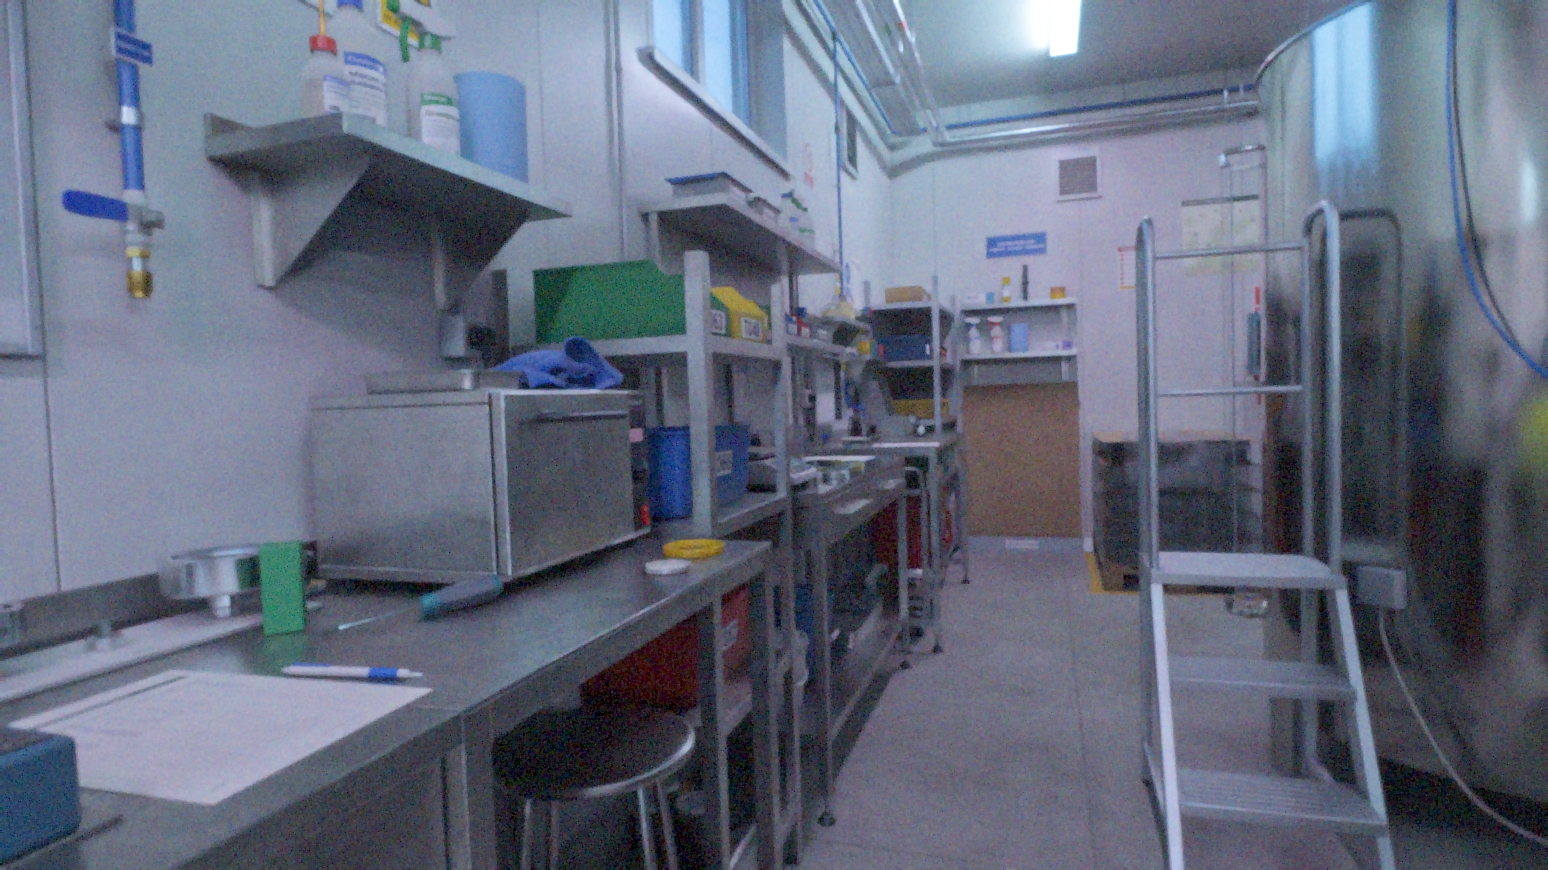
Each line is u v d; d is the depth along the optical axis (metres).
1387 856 1.712
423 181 1.242
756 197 2.552
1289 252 2.280
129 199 0.955
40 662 0.810
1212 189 5.430
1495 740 1.849
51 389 0.916
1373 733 2.063
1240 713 2.817
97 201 0.891
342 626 0.916
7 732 0.480
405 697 0.700
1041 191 5.762
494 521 1.067
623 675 1.663
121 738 0.627
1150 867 1.927
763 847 1.424
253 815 0.502
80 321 0.946
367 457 1.123
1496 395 1.819
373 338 1.363
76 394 0.940
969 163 5.904
